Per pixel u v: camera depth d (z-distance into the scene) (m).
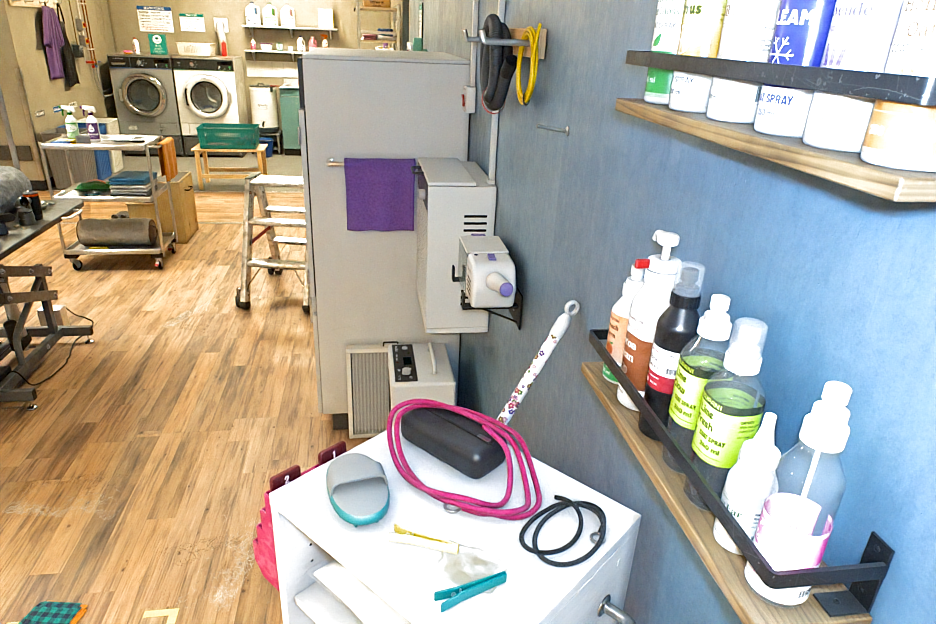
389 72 2.262
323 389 2.741
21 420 2.812
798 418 0.588
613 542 0.832
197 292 4.212
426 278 1.996
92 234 4.466
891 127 0.366
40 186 6.448
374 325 2.653
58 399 2.977
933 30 0.341
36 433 2.730
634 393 0.712
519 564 0.791
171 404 2.977
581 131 1.158
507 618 0.717
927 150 0.359
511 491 0.900
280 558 0.930
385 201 2.376
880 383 0.493
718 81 0.553
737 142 0.501
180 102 8.046
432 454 0.972
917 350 0.459
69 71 6.875
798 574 0.475
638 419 0.752
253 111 8.550
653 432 0.710
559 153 1.292
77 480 2.465
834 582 0.485
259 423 2.865
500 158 1.855
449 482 0.929
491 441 0.935
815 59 0.456
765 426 0.524
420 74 2.279
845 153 0.419
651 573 0.907
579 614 0.810
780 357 0.612
